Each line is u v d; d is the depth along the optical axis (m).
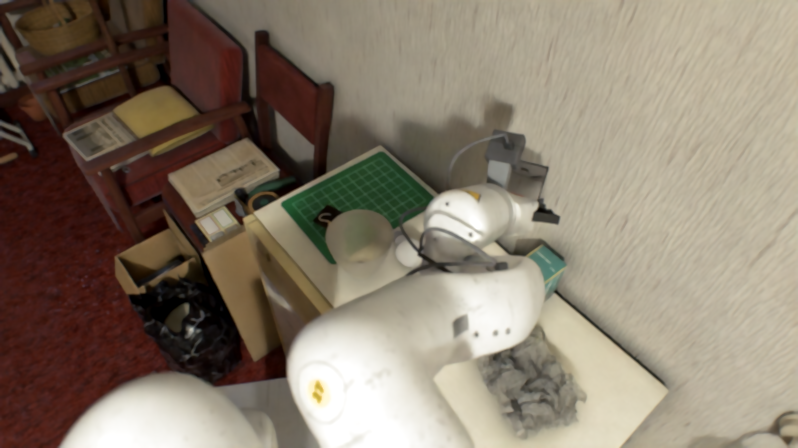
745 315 0.758
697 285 0.798
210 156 1.724
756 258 0.702
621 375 0.948
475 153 1.073
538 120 0.890
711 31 0.608
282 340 1.593
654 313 0.897
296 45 1.483
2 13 2.138
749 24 0.575
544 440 0.870
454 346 0.421
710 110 0.654
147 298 1.560
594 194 0.872
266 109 1.736
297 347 0.330
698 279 0.792
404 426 0.305
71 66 2.146
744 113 0.624
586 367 0.956
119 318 1.882
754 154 0.638
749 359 0.790
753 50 0.584
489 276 0.467
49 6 2.207
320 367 0.315
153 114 1.816
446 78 1.029
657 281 0.857
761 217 0.669
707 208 0.722
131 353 1.797
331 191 1.221
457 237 0.490
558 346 0.982
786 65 0.566
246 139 1.783
